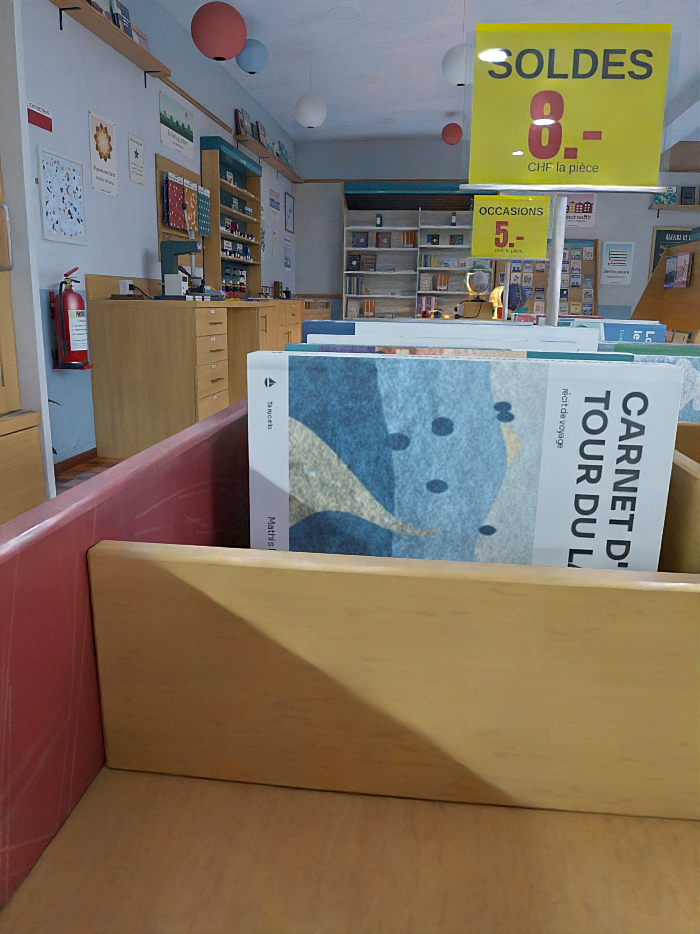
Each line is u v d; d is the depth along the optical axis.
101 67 3.658
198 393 3.704
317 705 0.220
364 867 0.197
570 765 0.215
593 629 0.204
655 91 0.708
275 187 7.379
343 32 4.772
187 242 4.169
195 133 5.050
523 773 0.218
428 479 0.327
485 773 0.219
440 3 4.257
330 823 0.215
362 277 8.212
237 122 5.908
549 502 0.323
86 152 3.574
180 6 4.358
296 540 0.342
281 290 7.536
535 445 0.317
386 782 0.224
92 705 0.226
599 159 0.731
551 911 0.183
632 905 0.185
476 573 0.205
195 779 0.233
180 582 0.215
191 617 0.218
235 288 5.936
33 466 2.315
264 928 0.177
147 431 3.796
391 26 4.647
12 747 0.180
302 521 0.339
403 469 0.327
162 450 0.294
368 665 0.215
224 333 4.120
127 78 3.957
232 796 0.226
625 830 0.213
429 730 0.218
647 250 7.875
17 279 2.238
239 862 0.198
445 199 7.835
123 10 3.777
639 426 0.310
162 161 4.463
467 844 0.207
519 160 0.740
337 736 0.222
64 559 0.204
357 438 0.326
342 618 0.212
